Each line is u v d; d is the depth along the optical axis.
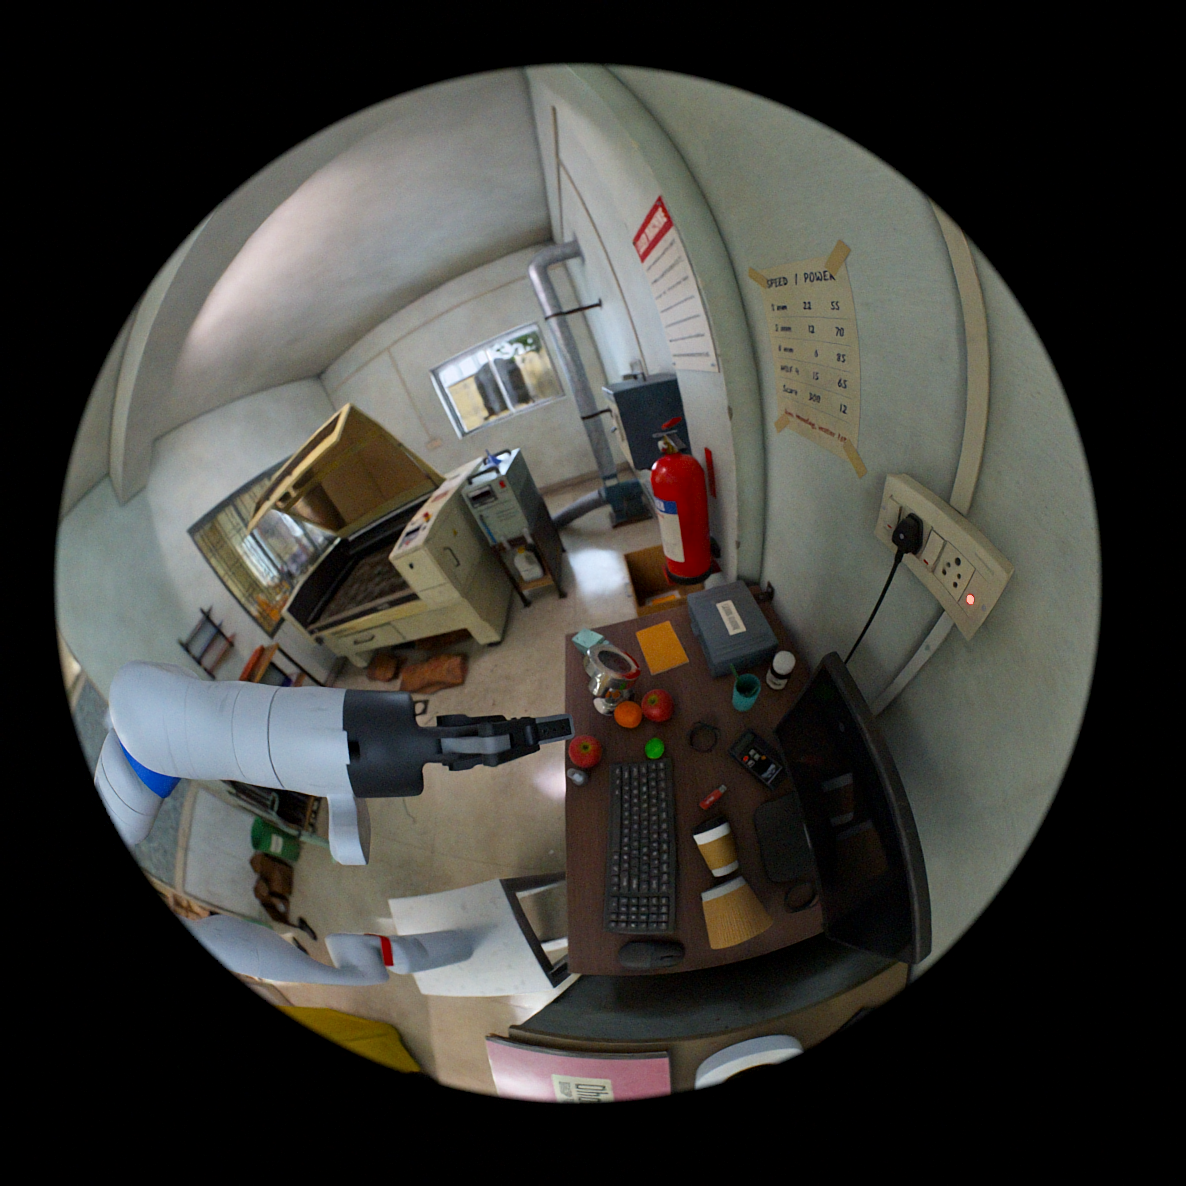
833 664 0.238
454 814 1.155
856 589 0.347
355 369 2.439
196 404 0.693
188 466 0.848
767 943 0.161
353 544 2.424
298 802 1.193
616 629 0.820
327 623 1.711
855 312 0.140
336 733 0.116
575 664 0.775
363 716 0.133
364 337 2.189
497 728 0.152
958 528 0.114
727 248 0.253
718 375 0.453
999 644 0.074
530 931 0.331
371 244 0.754
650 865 0.356
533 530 1.831
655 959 0.195
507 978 0.211
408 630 1.828
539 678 1.693
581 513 2.651
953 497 0.122
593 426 1.999
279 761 0.088
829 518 0.383
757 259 0.219
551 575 2.034
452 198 0.648
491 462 1.832
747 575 0.758
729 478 0.610
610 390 0.860
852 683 0.214
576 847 0.428
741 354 0.402
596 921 0.297
